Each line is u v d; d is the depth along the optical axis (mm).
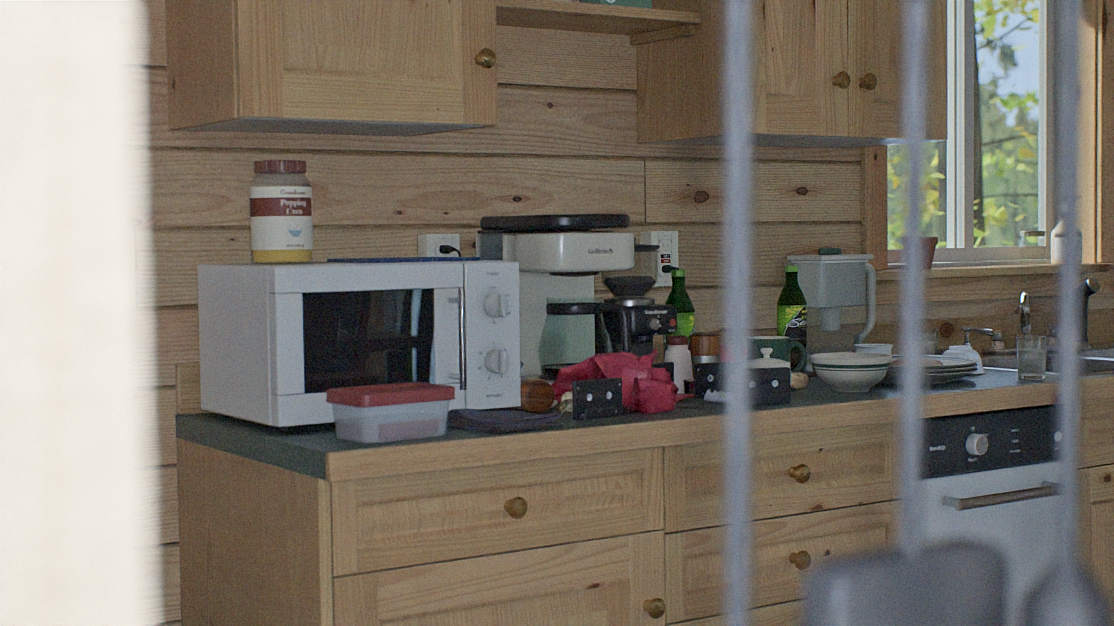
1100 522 3204
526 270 2802
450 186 2981
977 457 2960
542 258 2752
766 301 3437
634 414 2601
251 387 2455
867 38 3138
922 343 646
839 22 3093
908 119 639
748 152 587
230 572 2506
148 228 2673
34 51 385
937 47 3251
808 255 3351
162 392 2678
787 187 3460
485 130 3020
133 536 403
